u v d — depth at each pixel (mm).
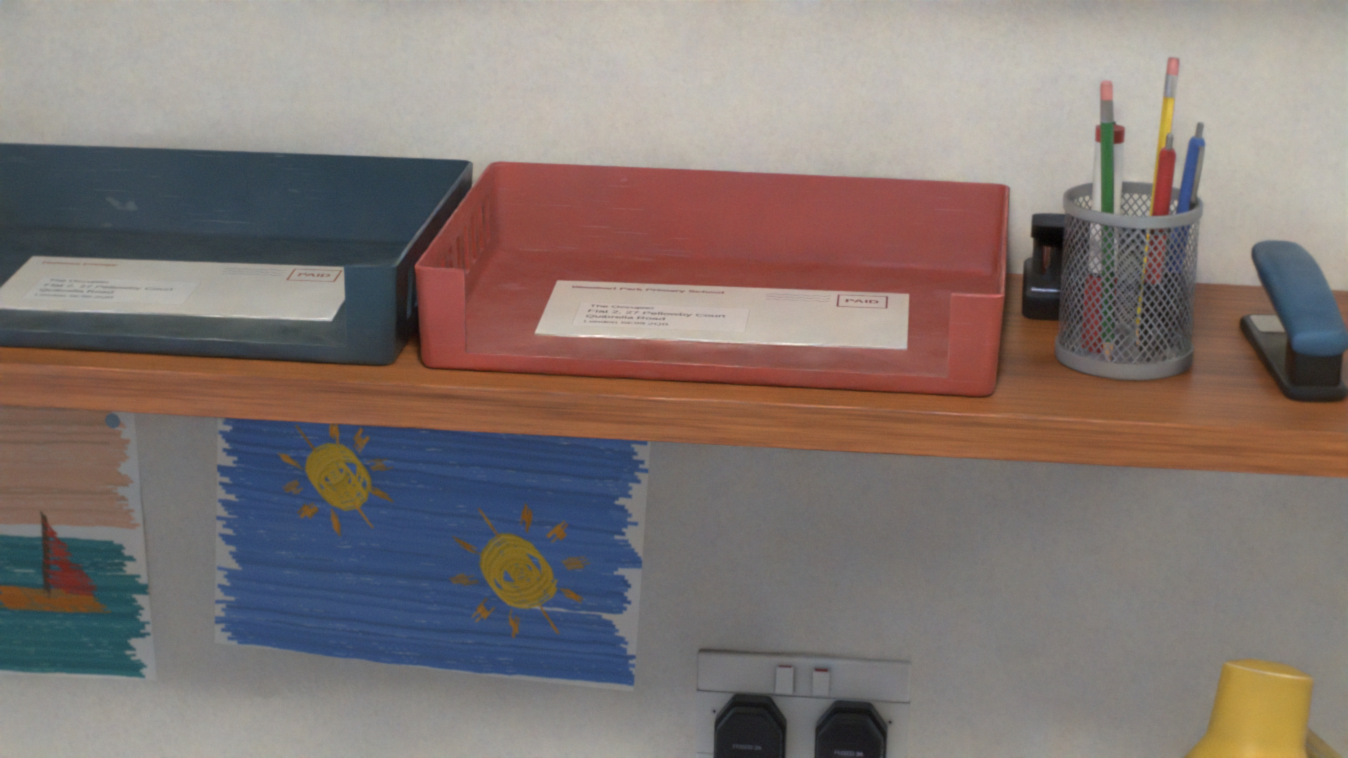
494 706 2068
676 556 2014
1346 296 1876
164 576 2070
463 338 1705
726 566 2012
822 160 1915
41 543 2073
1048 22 1867
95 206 1969
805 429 1668
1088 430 1646
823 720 2014
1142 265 1768
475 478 2014
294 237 1956
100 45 1954
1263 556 1959
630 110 1921
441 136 1943
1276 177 1878
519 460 2006
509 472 2009
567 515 2014
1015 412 1655
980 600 1995
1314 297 1697
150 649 2088
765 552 2005
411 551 2036
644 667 2043
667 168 1913
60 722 2119
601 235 1929
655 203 1919
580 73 1918
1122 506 1961
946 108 1893
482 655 2053
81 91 1966
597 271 1895
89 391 1719
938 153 1903
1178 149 1881
